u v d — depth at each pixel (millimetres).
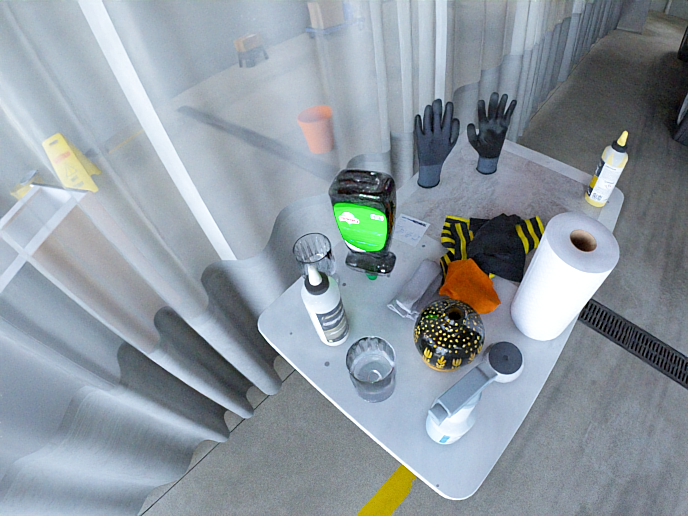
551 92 2583
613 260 417
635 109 2309
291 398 1336
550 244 454
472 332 527
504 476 1017
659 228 1529
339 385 610
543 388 1182
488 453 491
